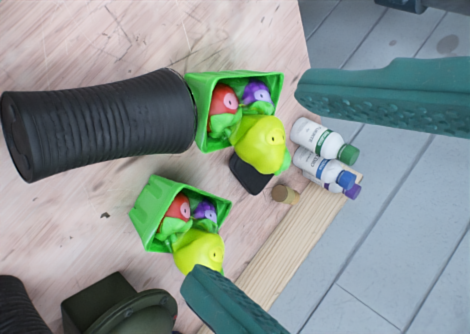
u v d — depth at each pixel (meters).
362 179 0.730
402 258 0.640
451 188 0.670
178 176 0.420
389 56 0.849
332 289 0.652
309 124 0.560
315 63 0.907
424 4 0.710
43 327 0.280
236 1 0.361
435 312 0.588
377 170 0.729
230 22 0.368
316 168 0.598
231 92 0.354
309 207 0.715
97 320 0.331
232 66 0.401
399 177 0.709
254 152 0.348
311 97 0.128
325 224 0.690
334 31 0.938
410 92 0.097
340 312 0.630
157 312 0.369
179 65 0.345
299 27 0.462
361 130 0.782
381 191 0.707
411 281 0.619
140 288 0.469
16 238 0.301
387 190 0.704
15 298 0.292
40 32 0.243
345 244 0.681
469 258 0.609
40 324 0.282
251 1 0.377
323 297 0.653
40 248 0.324
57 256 0.342
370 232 0.677
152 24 0.303
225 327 0.101
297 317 0.648
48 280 0.348
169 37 0.321
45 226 0.317
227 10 0.358
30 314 0.285
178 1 0.311
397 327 0.595
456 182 0.672
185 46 0.339
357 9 0.949
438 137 0.722
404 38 0.860
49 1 0.238
